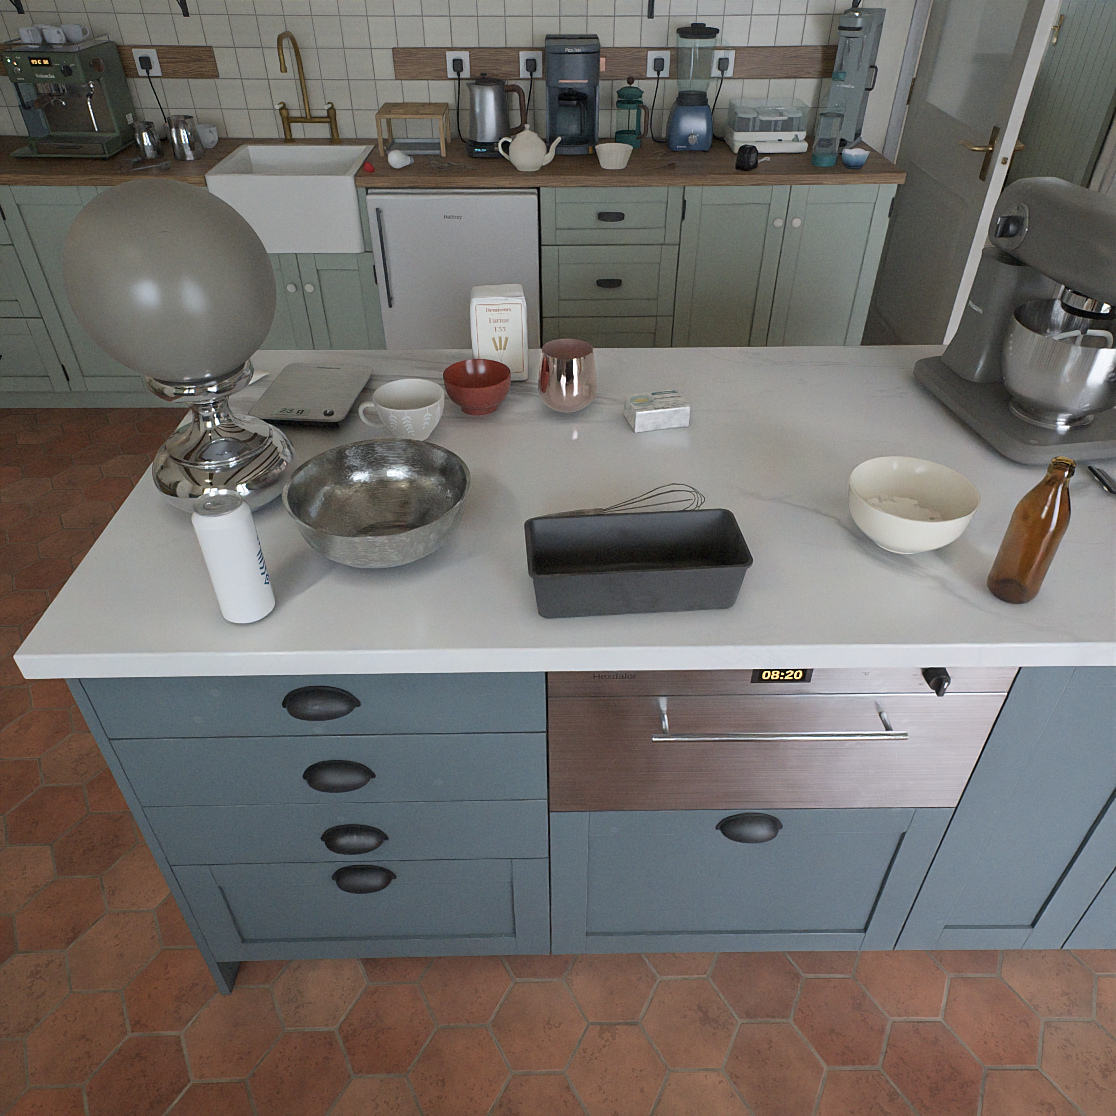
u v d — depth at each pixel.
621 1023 1.567
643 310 3.214
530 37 3.165
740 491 1.316
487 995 1.607
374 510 1.252
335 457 1.224
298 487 1.173
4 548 2.727
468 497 1.303
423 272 3.046
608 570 1.156
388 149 3.176
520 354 1.590
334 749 1.193
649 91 3.278
